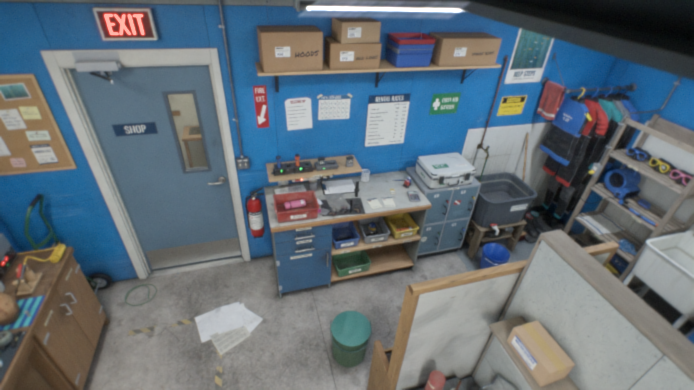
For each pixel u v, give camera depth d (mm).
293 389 2673
